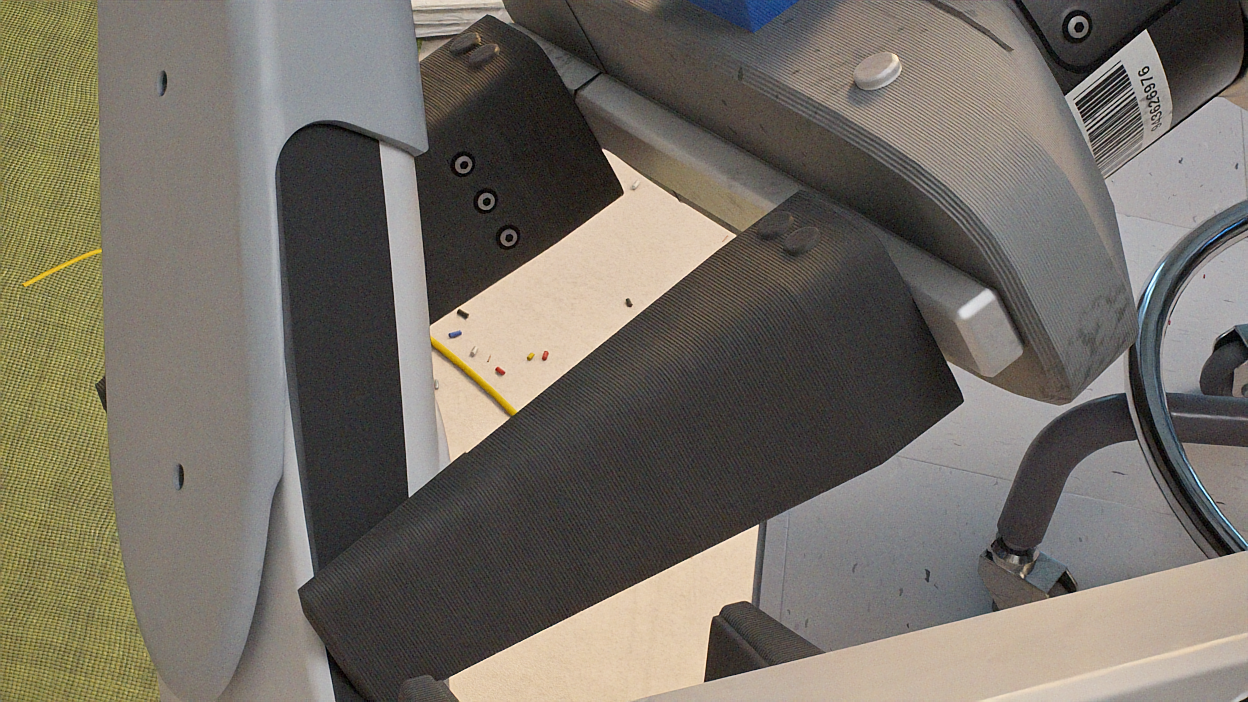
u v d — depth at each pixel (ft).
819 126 1.347
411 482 1.364
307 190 1.370
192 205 1.401
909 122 1.313
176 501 1.401
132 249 1.453
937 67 1.332
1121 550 7.113
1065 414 6.536
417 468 1.367
